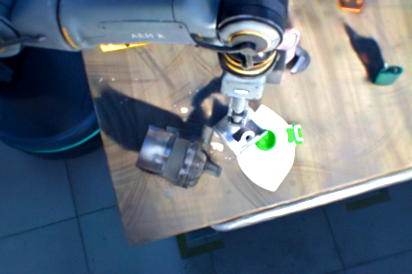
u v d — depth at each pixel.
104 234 1.752
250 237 1.722
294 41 0.926
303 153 0.905
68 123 1.575
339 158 0.899
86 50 0.972
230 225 0.925
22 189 1.804
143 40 0.570
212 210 0.892
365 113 0.915
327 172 0.895
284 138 0.902
